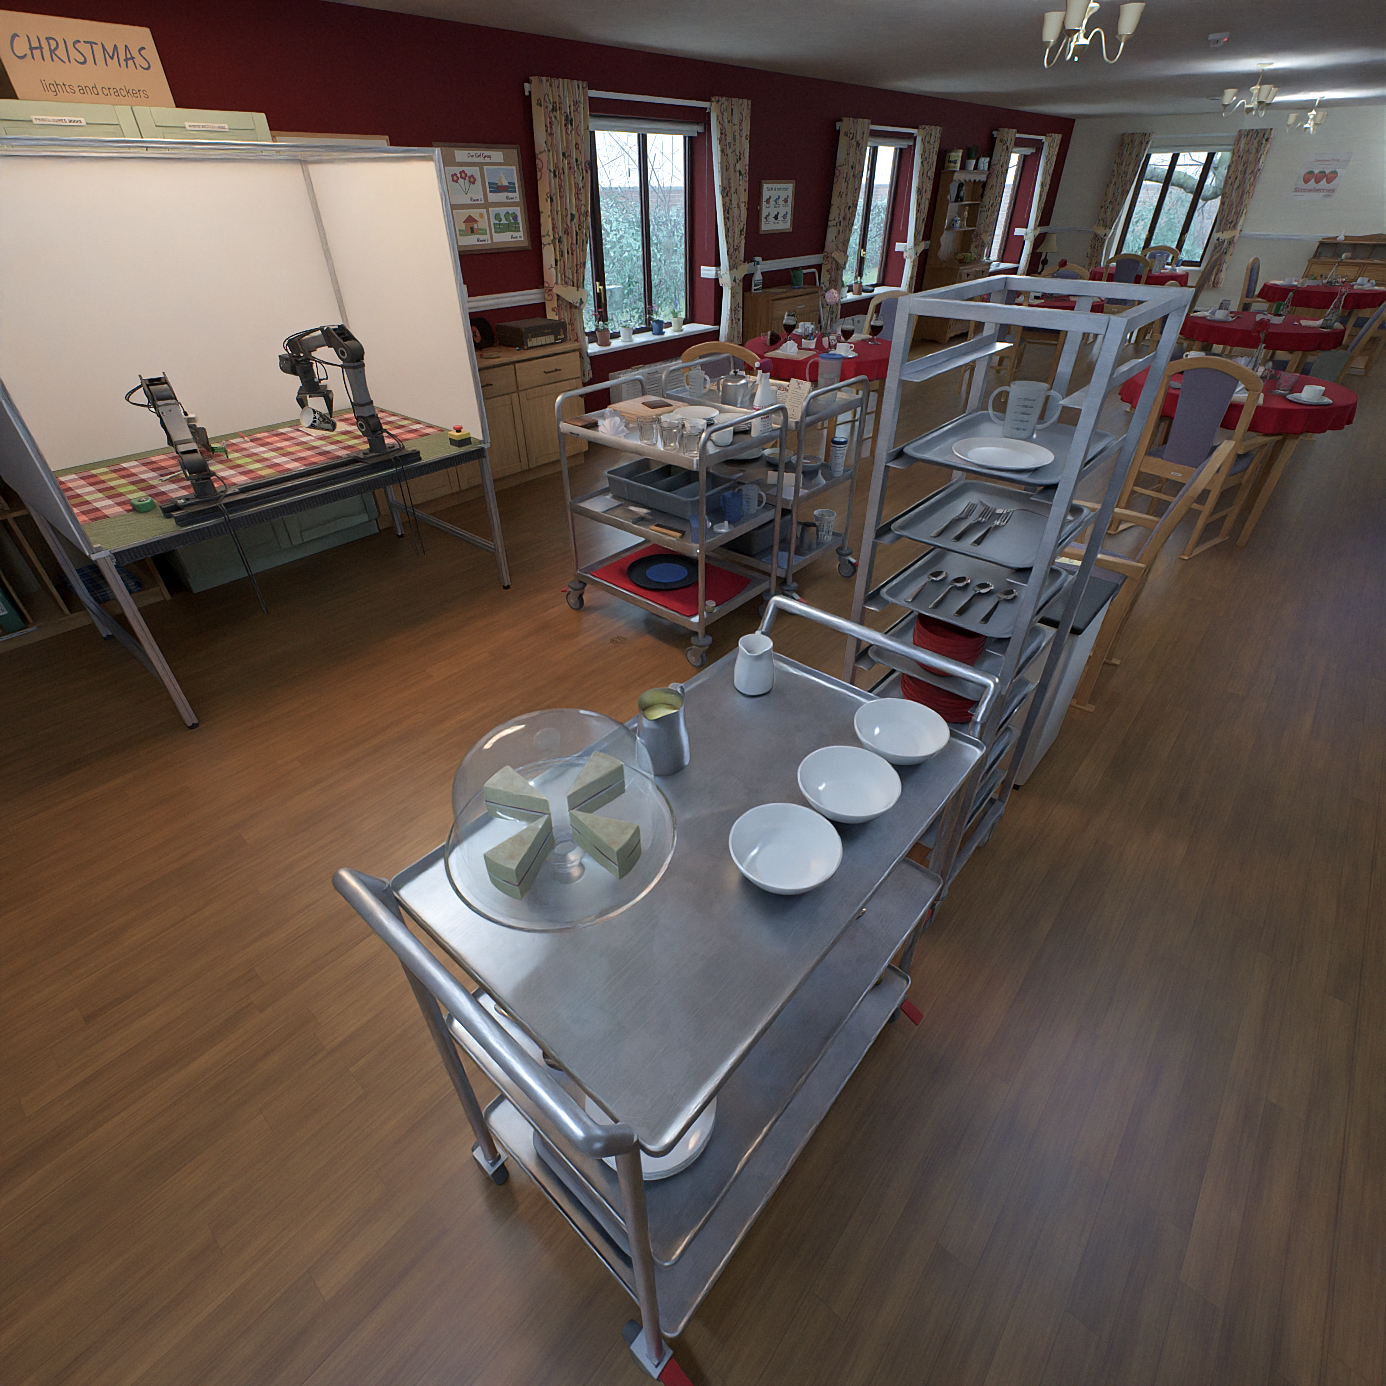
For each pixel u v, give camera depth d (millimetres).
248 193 2970
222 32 3126
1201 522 3688
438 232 2718
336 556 3859
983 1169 1464
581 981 833
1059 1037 1688
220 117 2866
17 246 2530
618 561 3329
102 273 2724
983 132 8392
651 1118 711
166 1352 1238
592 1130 601
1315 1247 1355
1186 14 3687
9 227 2498
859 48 4618
